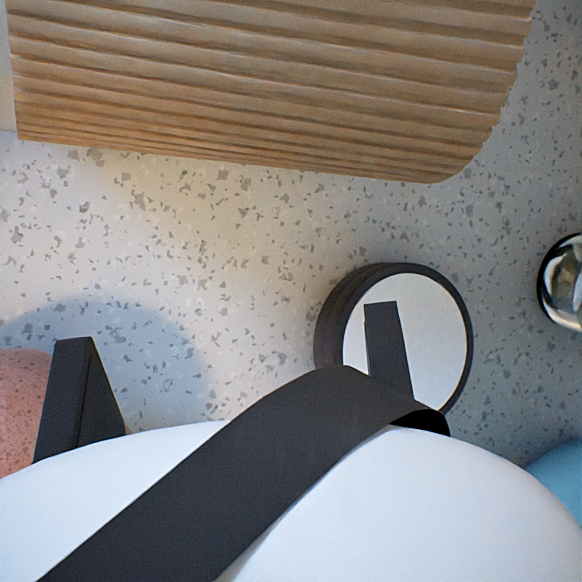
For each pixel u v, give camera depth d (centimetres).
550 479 30.9
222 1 16.8
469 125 19.2
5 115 18.5
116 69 17.4
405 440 8.6
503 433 32.2
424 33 17.5
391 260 29.1
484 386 31.5
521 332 31.6
